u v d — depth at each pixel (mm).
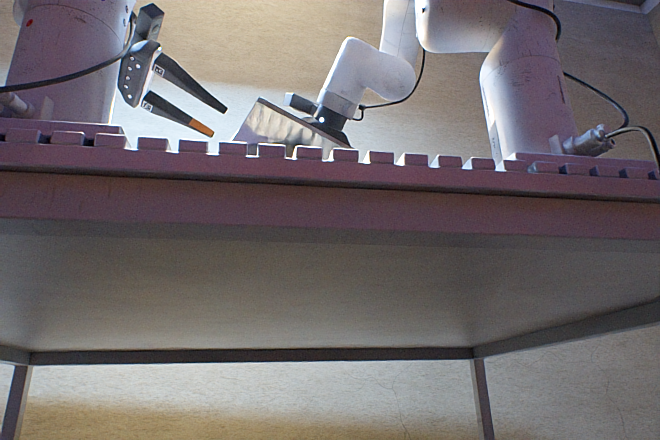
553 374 1854
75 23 458
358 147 2050
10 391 1365
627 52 2656
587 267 659
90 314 882
